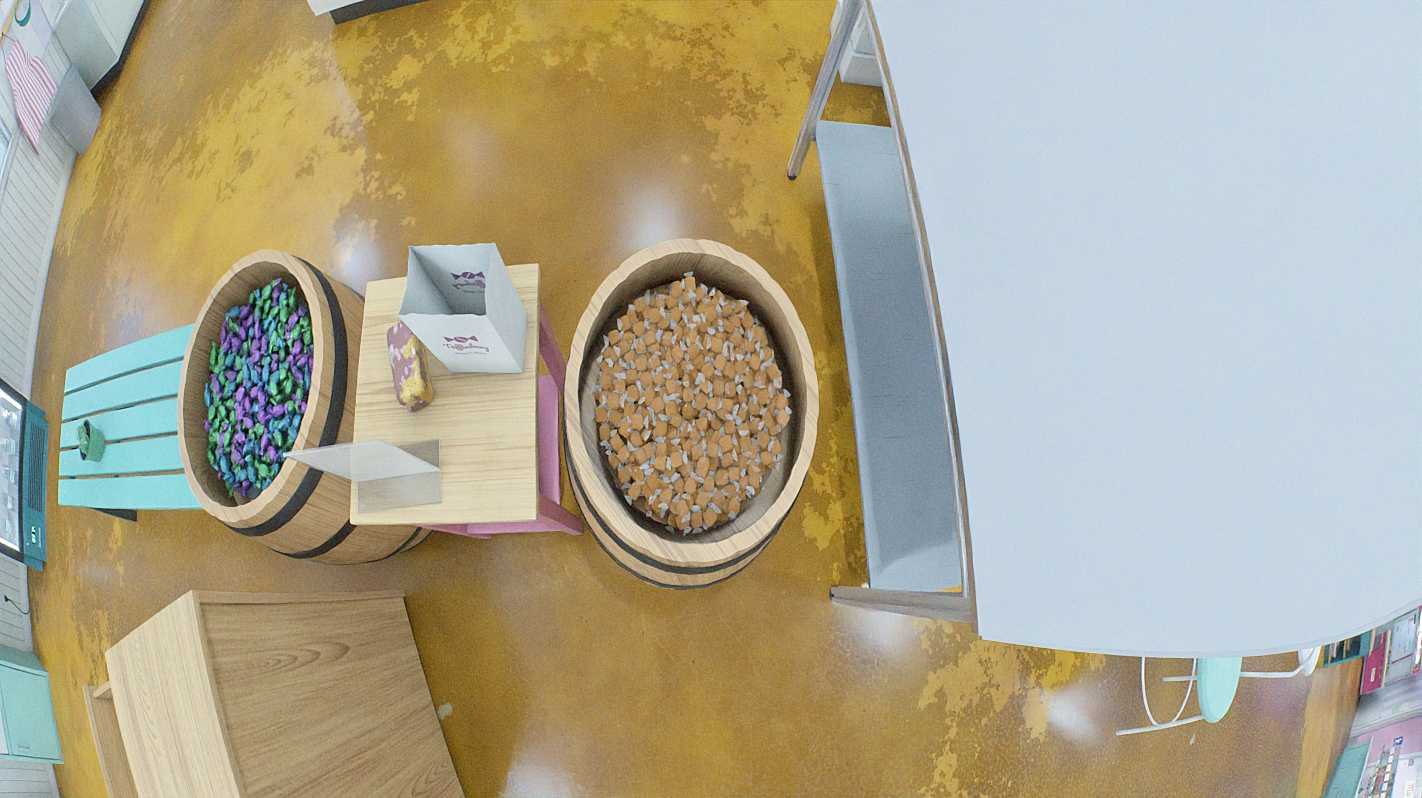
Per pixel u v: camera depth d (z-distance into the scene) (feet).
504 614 4.384
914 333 4.575
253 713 1.843
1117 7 1.237
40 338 3.780
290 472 2.232
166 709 1.465
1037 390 1.909
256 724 1.834
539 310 2.752
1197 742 4.682
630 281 2.795
